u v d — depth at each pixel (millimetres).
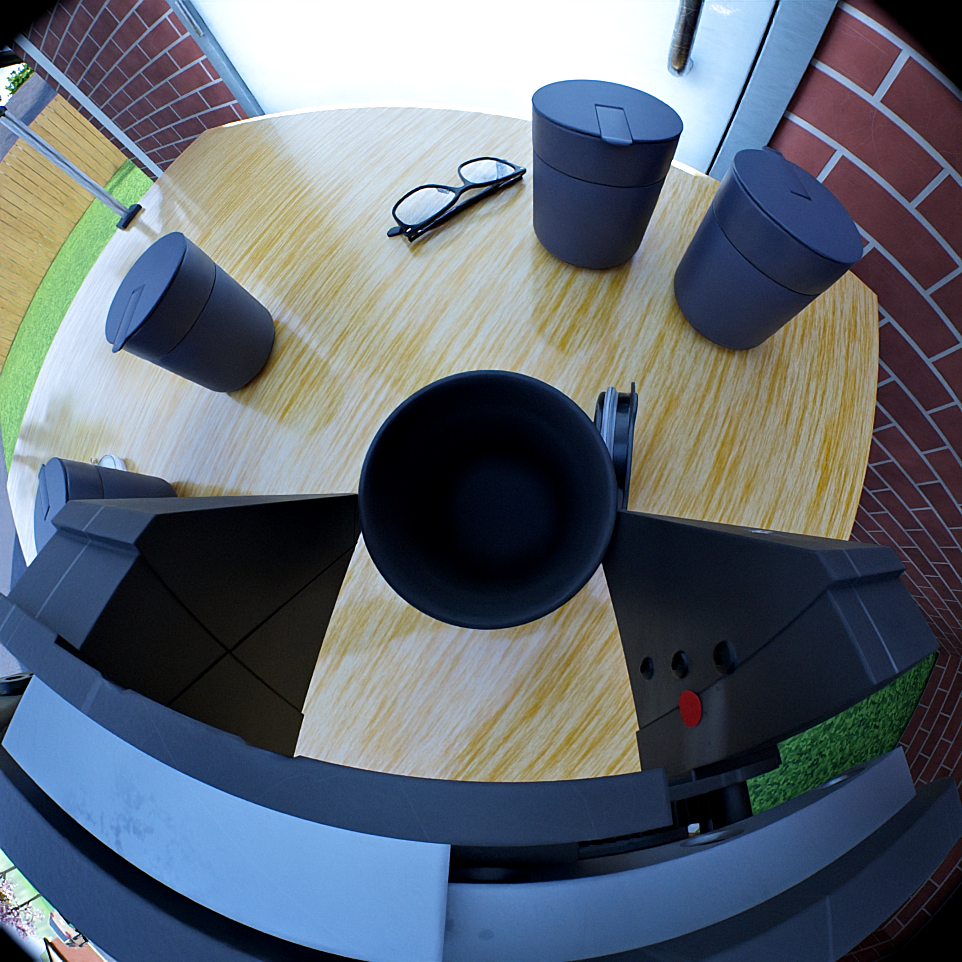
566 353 224
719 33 99
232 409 260
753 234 112
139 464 276
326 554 91
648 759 62
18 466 367
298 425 247
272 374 257
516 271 237
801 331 198
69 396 333
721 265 145
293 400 250
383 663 218
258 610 57
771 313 145
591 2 127
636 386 215
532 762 196
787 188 94
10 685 119
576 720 196
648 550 82
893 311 217
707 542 57
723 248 136
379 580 225
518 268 237
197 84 326
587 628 203
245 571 54
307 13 188
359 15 197
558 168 145
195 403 269
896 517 478
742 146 203
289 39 238
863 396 182
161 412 278
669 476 205
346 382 245
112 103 326
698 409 207
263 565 60
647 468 208
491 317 235
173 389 278
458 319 238
